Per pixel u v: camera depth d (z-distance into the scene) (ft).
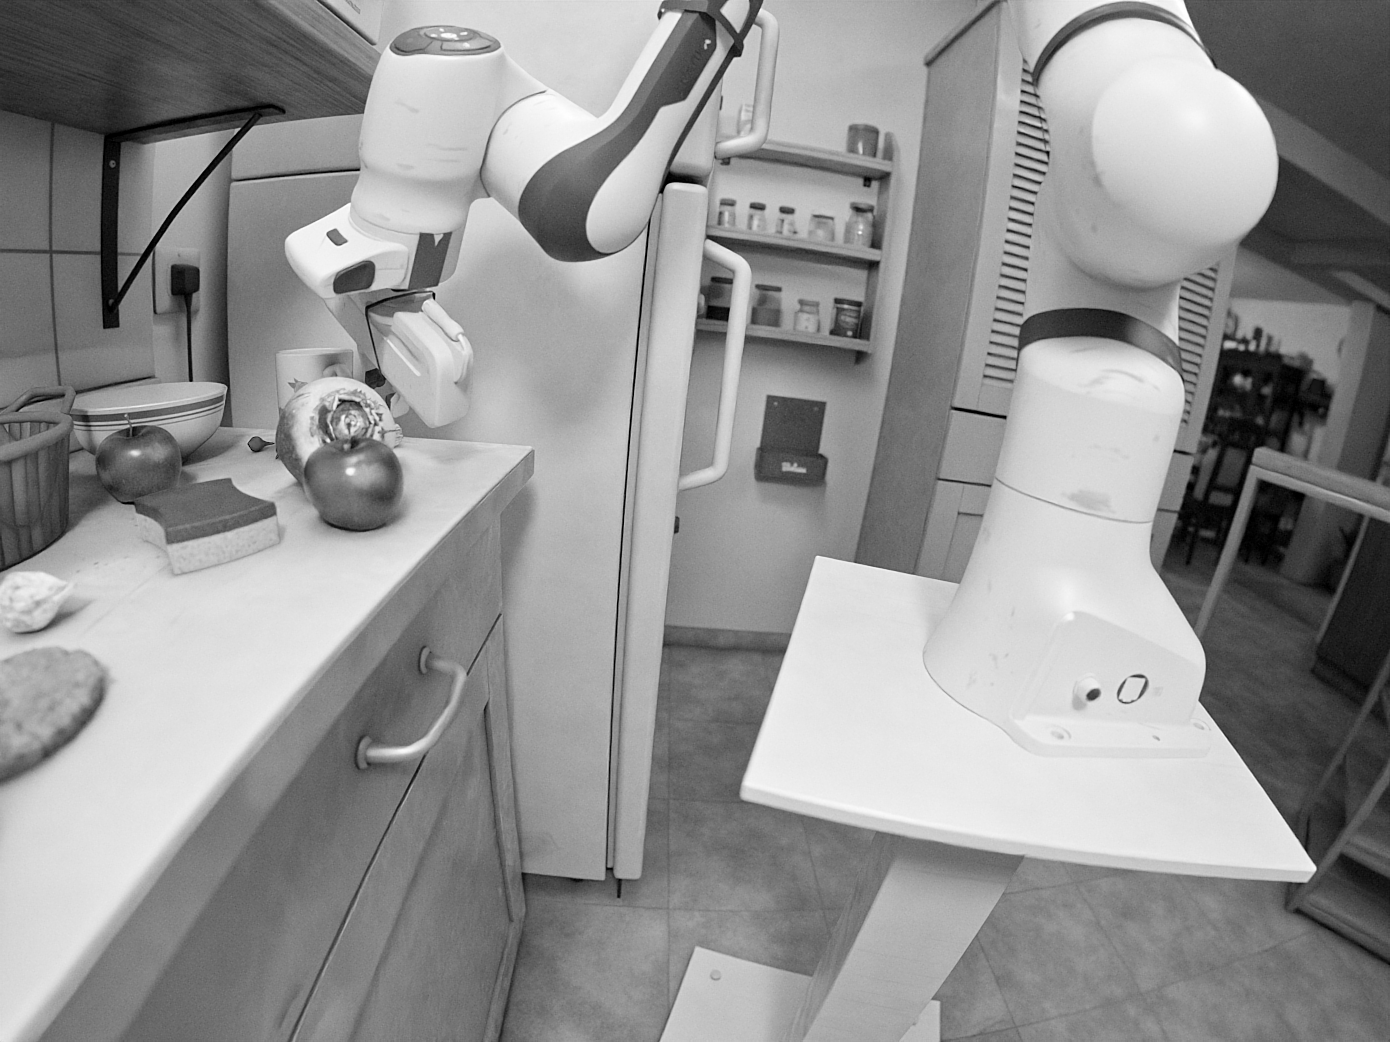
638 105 1.067
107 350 1.555
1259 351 13.316
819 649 1.362
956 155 4.048
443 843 1.606
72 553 0.844
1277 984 2.392
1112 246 0.802
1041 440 1.037
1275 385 12.167
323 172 1.909
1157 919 3.097
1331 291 9.174
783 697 1.167
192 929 0.508
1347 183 4.667
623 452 2.346
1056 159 0.839
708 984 2.777
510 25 1.751
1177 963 2.727
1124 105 0.629
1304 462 3.248
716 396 5.551
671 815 4.077
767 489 5.879
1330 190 4.799
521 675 2.679
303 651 0.731
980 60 3.525
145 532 0.942
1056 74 0.794
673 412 2.299
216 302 2.140
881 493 5.529
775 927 3.223
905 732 1.082
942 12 4.292
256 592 0.854
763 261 5.138
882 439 5.601
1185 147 0.588
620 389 2.260
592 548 2.477
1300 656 7.146
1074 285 1.066
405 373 1.432
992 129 3.476
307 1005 0.739
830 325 5.191
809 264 5.157
